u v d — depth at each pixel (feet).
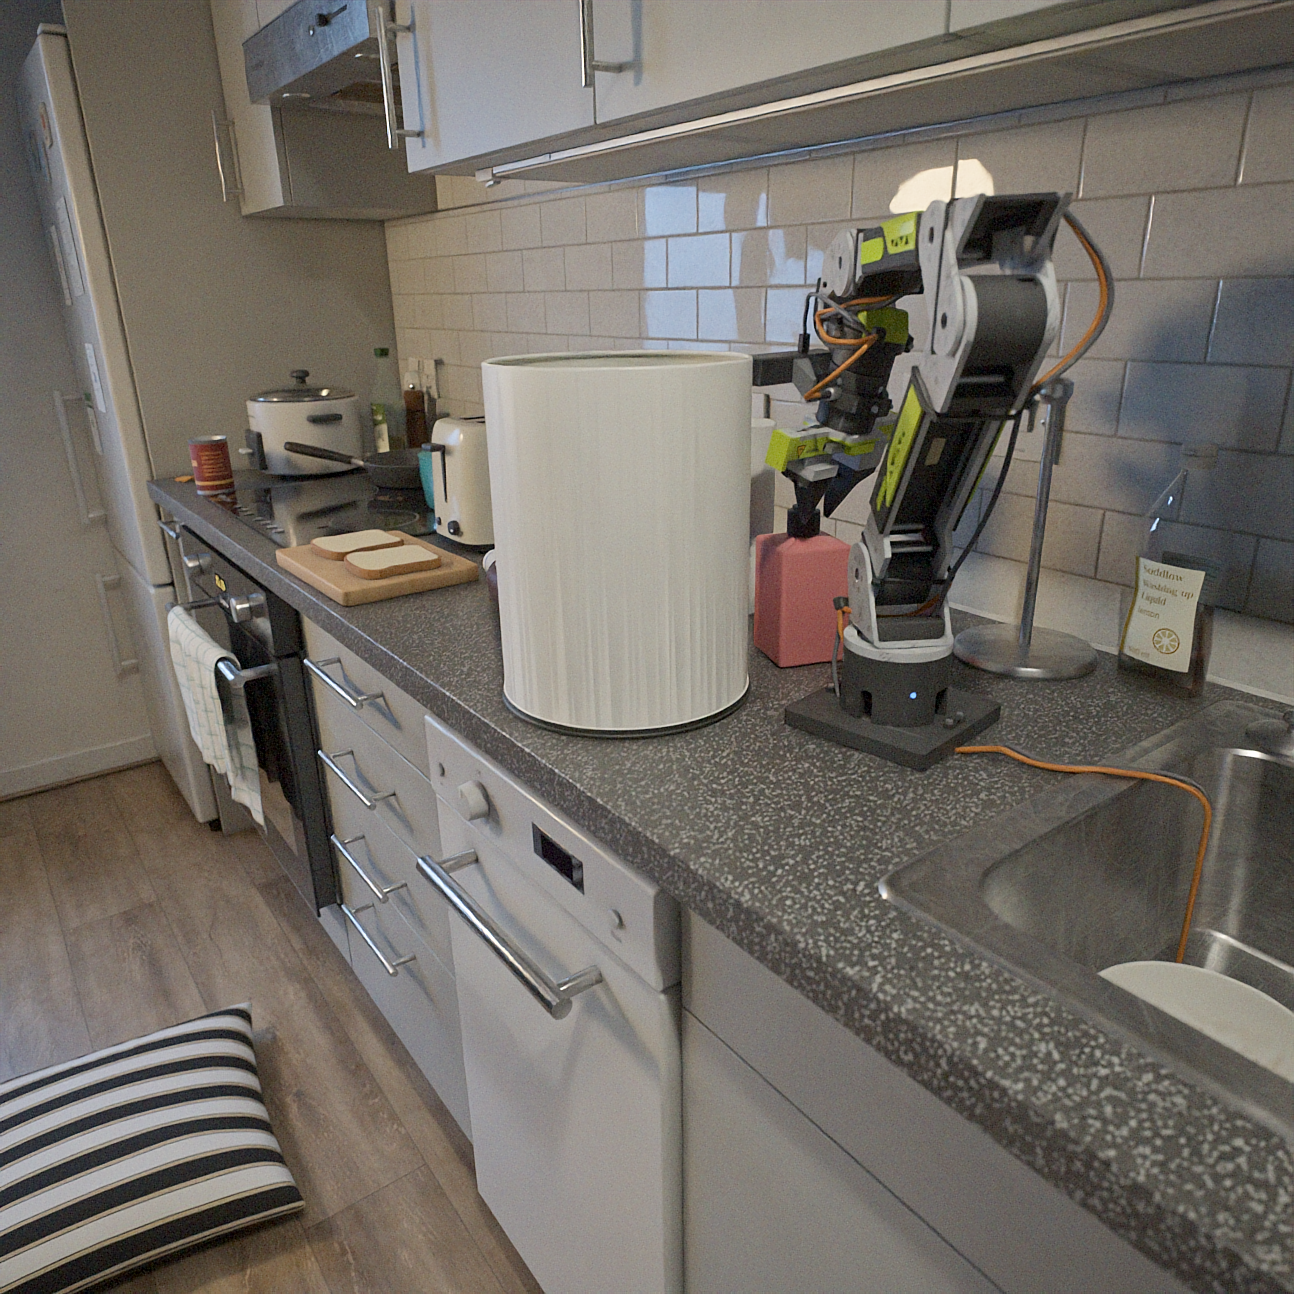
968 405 2.167
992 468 3.622
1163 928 2.762
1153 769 2.527
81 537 8.545
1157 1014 1.701
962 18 2.218
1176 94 2.849
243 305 7.045
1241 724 2.806
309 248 7.208
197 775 7.845
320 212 6.678
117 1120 4.705
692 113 3.197
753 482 3.673
